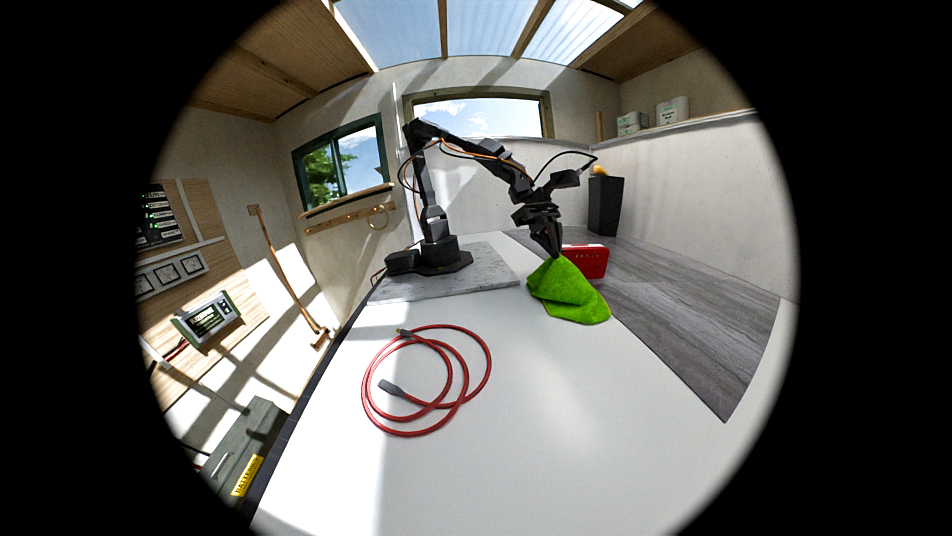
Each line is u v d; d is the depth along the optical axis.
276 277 0.859
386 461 0.101
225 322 0.403
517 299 0.342
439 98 0.807
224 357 0.379
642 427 0.086
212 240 0.372
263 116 0.518
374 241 1.221
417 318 0.324
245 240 0.600
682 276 0.283
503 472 0.092
